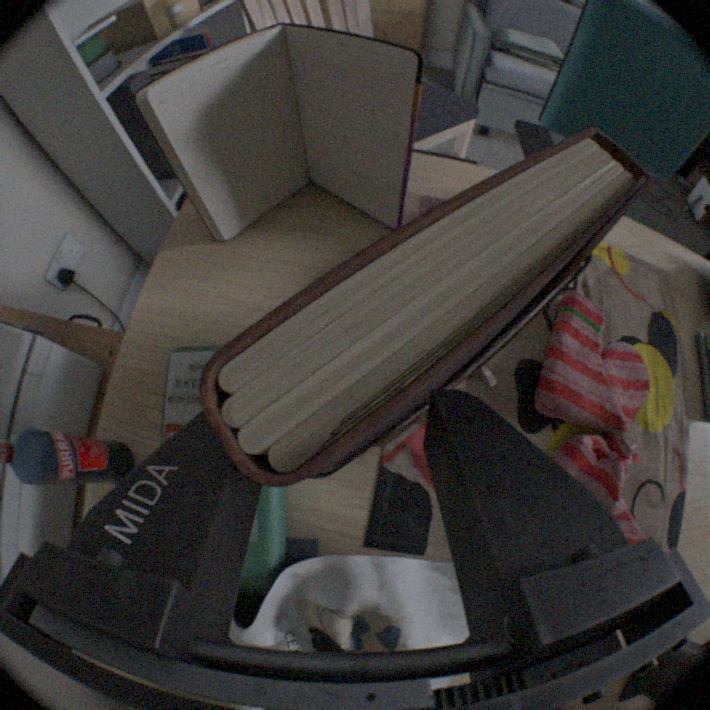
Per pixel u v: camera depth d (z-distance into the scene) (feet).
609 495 0.641
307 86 0.668
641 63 0.913
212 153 0.700
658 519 0.680
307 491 0.779
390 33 4.441
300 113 0.782
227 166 0.768
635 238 0.993
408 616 0.587
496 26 3.523
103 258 2.732
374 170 0.808
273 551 0.643
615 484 0.634
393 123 0.625
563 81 1.351
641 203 4.123
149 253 3.166
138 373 0.882
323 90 0.651
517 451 0.259
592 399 0.739
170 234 1.032
